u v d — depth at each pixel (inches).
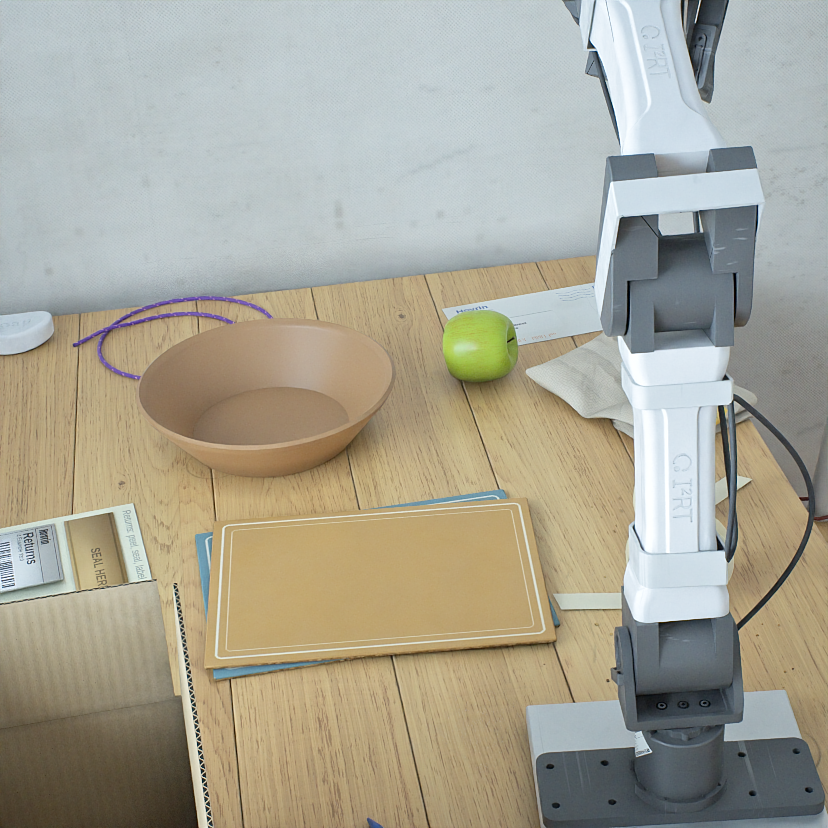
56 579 59.27
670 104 42.28
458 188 77.97
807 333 84.76
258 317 76.14
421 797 49.90
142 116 74.01
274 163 76.02
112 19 71.69
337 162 76.44
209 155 75.37
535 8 74.21
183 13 72.01
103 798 46.81
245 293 79.03
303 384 69.91
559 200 79.04
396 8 73.28
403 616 56.64
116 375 72.27
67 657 44.46
